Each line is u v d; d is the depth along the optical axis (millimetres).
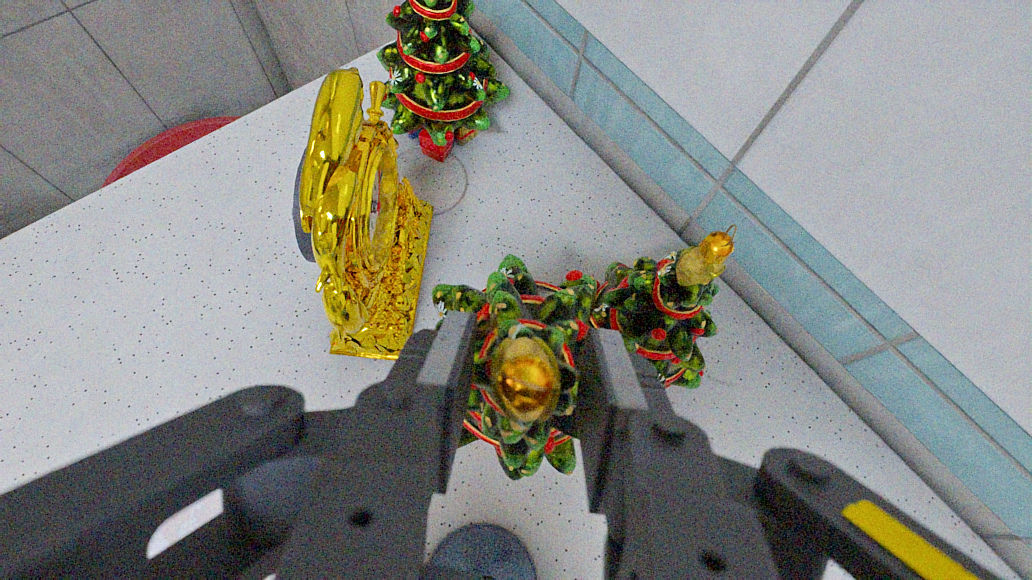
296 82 1208
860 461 319
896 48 201
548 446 173
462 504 296
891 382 297
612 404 87
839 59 220
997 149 194
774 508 72
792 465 73
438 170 379
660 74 304
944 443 292
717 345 341
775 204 290
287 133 383
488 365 118
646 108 328
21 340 315
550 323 151
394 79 323
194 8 1031
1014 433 254
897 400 301
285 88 1313
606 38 322
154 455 63
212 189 362
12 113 967
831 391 334
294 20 899
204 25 1068
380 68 412
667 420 80
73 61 966
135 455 62
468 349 106
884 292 268
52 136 1042
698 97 291
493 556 264
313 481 54
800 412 328
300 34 922
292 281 340
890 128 219
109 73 1021
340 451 67
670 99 309
